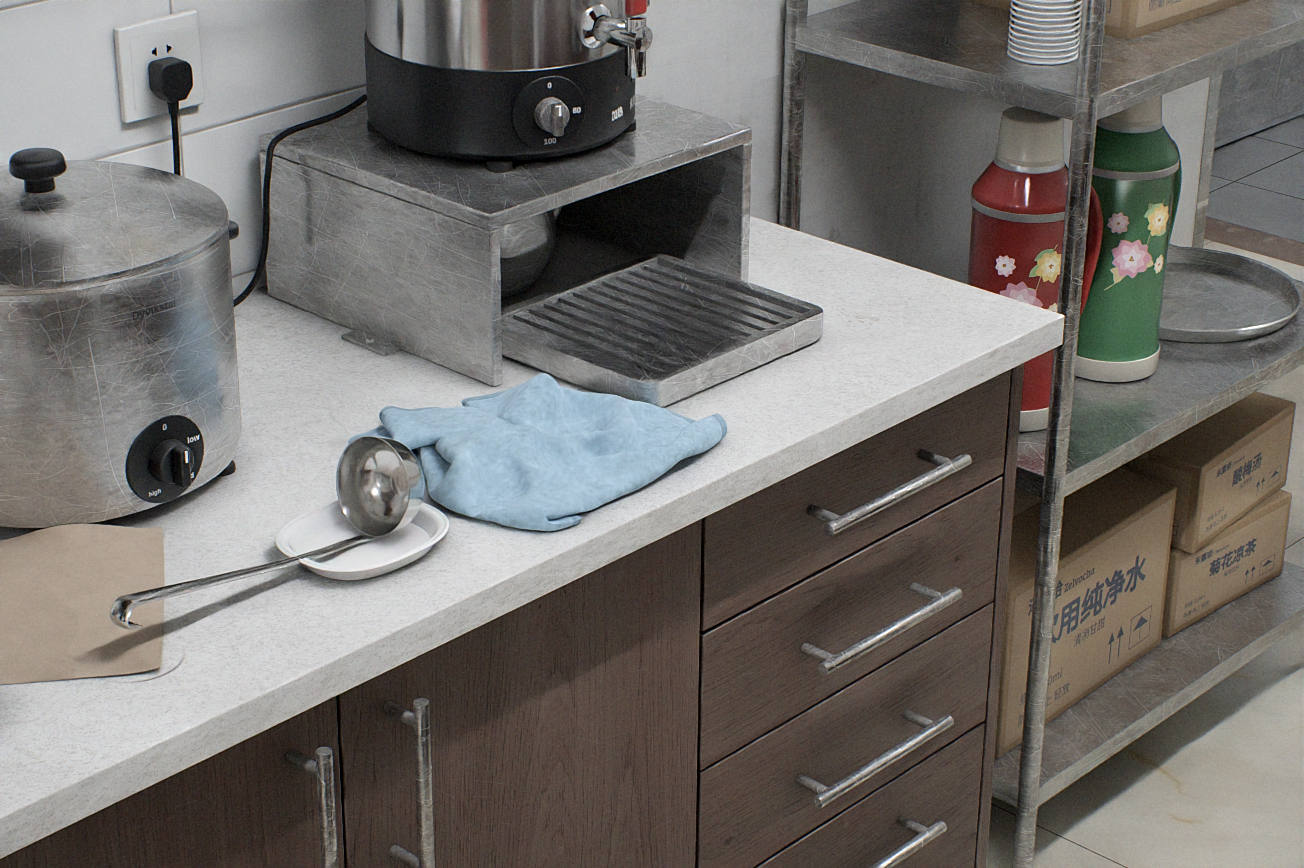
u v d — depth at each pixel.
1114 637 3.189
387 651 1.810
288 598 1.853
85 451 1.900
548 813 2.073
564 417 2.109
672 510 2.010
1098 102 2.634
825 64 2.974
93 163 2.040
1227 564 3.362
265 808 1.823
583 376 2.193
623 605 2.065
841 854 2.436
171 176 2.047
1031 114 2.816
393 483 1.952
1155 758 3.311
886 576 2.349
